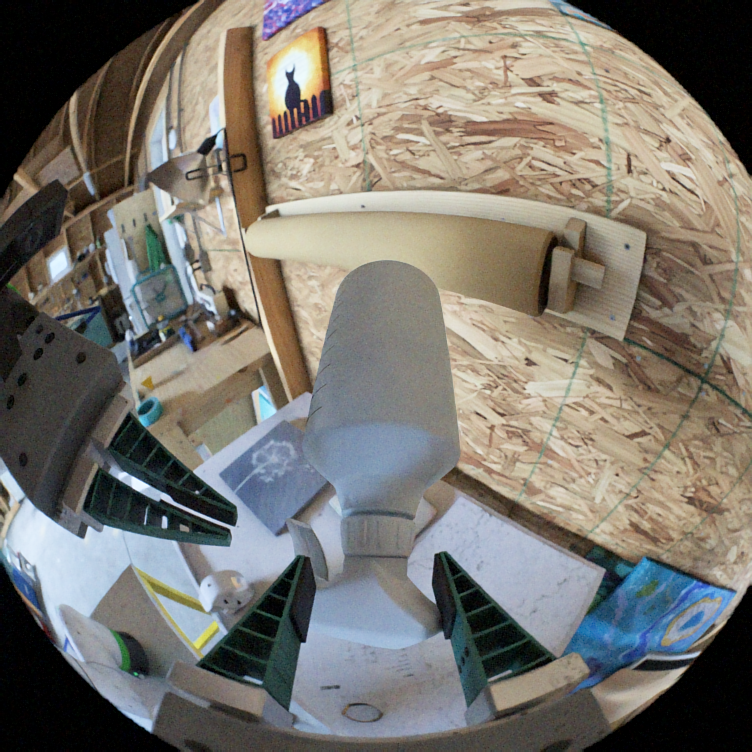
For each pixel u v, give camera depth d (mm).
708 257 138
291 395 995
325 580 114
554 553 458
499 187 300
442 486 636
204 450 1776
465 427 593
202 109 603
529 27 86
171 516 86
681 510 269
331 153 436
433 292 179
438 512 586
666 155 111
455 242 267
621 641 312
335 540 553
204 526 89
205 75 466
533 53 128
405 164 366
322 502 628
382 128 345
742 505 127
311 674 315
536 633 334
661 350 245
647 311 242
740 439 149
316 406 128
